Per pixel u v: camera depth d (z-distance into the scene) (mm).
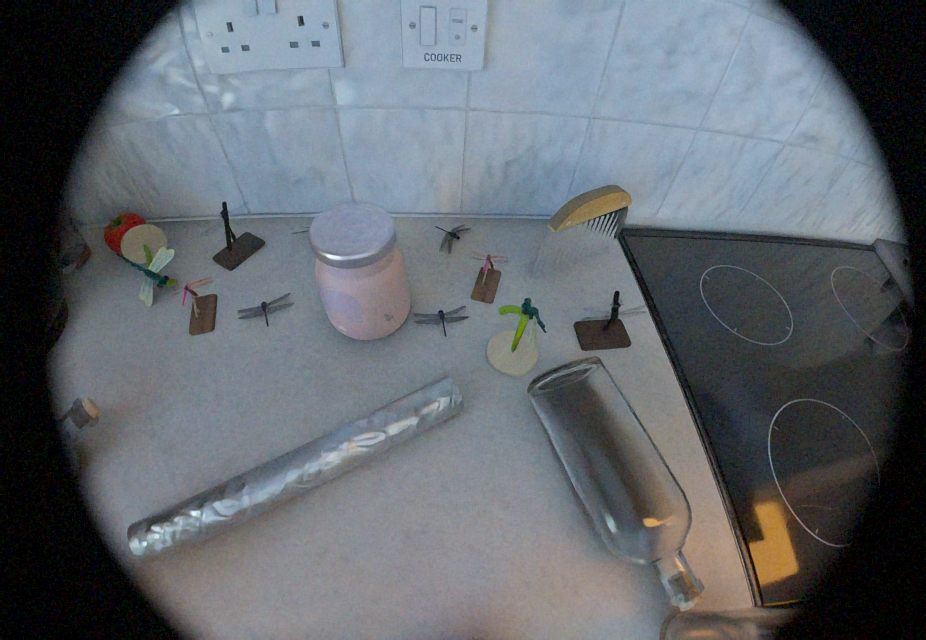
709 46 375
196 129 404
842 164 500
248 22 318
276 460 293
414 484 323
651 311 491
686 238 583
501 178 502
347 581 273
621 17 353
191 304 415
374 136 441
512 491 326
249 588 261
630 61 389
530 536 305
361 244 320
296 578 270
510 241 520
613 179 515
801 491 352
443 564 287
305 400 360
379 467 329
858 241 655
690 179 521
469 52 367
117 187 444
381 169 477
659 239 575
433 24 341
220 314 410
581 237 472
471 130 446
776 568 306
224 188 473
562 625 266
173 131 401
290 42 342
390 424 318
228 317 409
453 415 363
